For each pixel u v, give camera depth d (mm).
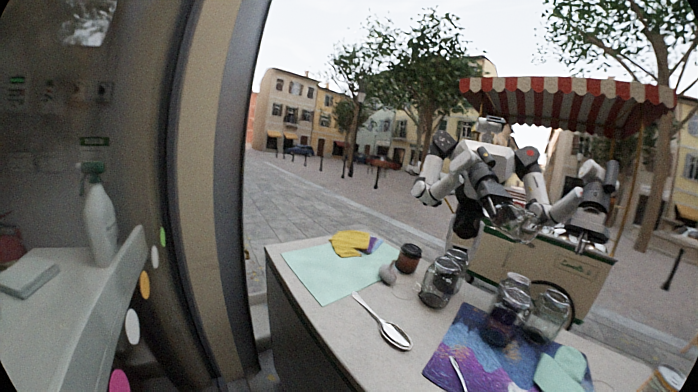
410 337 329
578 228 309
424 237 3214
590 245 817
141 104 547
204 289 562
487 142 733
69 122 345
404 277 551
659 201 2180
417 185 819
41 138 262
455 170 634
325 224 3234
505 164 664
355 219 3703
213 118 486
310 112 26828
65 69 272
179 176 460
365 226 3404
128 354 174
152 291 380
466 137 17268
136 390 146
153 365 244
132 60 464
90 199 236
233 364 682
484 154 572
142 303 300
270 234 2537
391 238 3020
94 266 244
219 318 613
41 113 234
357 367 258
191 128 453
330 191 5883
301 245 665
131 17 391
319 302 405
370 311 392
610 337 715
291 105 24672
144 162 611
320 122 28029
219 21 404
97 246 245
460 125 17725
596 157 7660
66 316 116
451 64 7078
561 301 249
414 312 404
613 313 965
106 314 156
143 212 641
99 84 380
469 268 1525
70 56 270
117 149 519
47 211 315
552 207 487
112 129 487
